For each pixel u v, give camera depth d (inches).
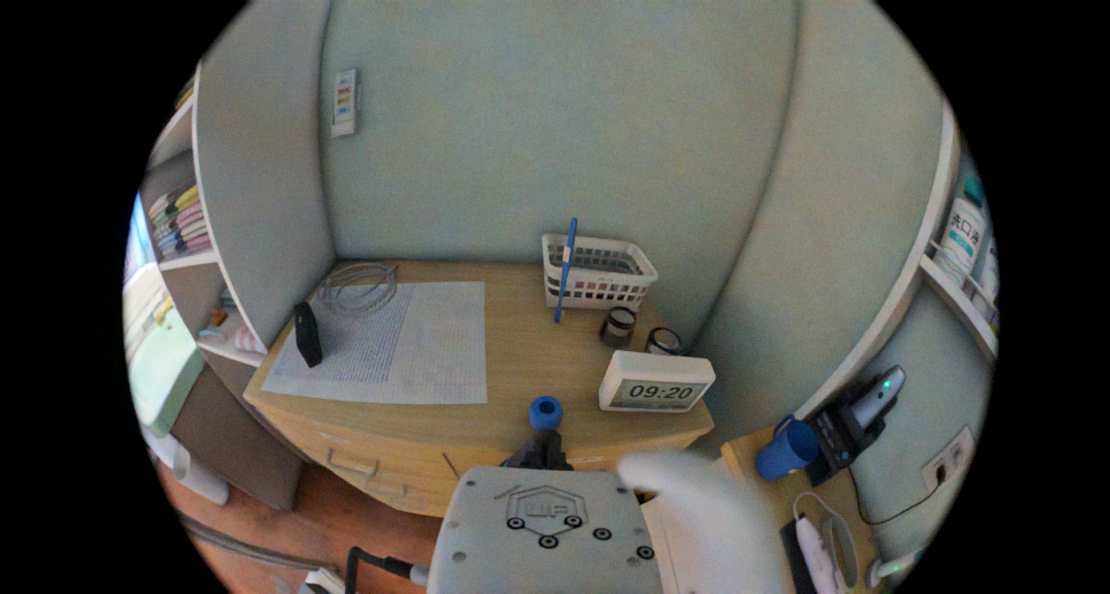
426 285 20.46
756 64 13.35
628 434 12.90
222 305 14.21
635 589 2.13
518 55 13.80
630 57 14.37
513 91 15.73
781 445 10.00
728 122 17.80
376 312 16.95
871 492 6.64
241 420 16.23
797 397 17.90
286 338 12.69
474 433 11.75
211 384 11.62
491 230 23.01
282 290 13.37
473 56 13.28
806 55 10.05
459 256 24.15
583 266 24.89
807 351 17.55
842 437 8.70
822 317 16.11
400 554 23.88
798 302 19.03
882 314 7.01
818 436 10.54
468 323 17.81
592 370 16.22
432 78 13.79
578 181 21.15
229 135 4.21
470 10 10.43
